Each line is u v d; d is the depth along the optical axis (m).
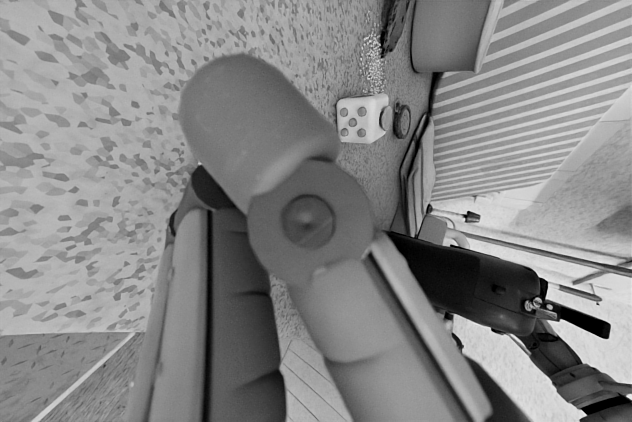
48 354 0.622
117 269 0.080
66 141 0.065
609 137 0.500
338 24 0.152
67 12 0.062
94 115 0.068
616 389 0.312
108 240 0.076
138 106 0.075
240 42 0.098
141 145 0.077
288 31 0.118
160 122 0.080
